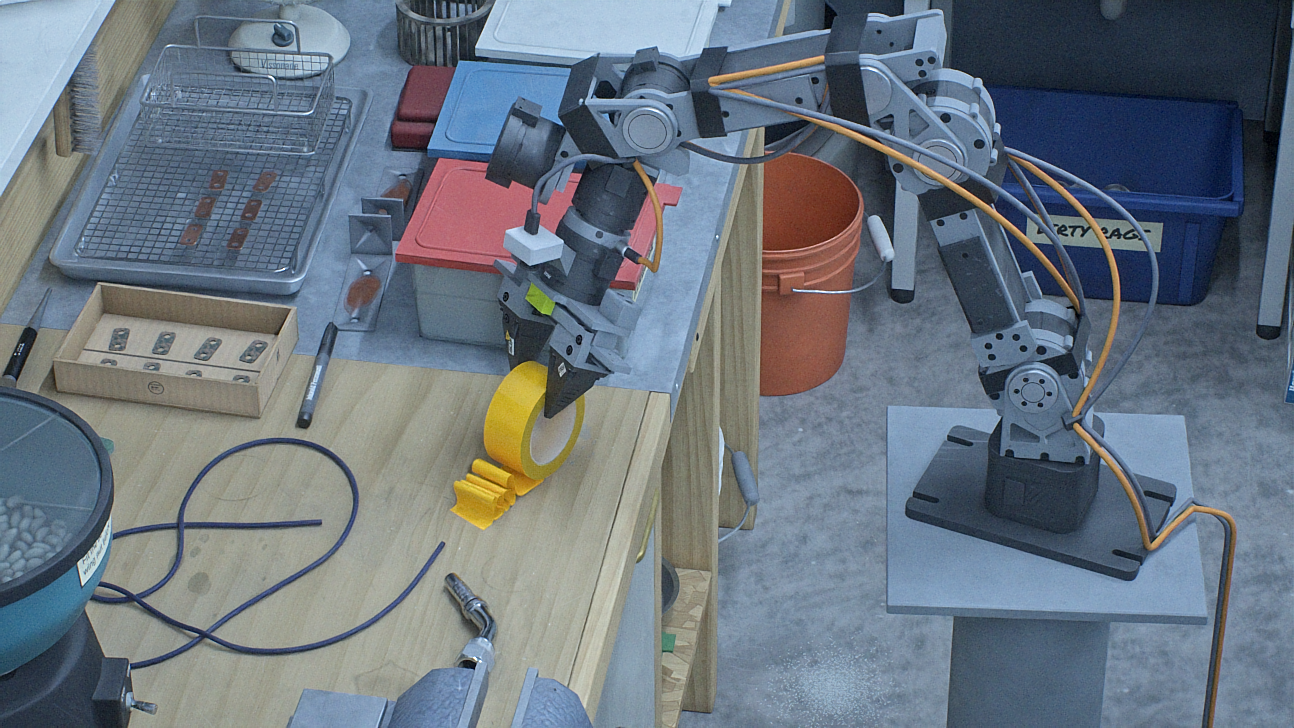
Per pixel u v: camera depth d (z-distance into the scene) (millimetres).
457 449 2830
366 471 2807
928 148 2606
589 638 2632
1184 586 2752
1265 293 4456
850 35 2599
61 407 2483
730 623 4036
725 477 4137
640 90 2635
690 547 3767
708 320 3582
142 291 2964
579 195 2712
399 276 3038
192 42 3376
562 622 2648
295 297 3013
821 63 2605
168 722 2558
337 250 3073
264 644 2630
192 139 3173
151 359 2931
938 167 2614
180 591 2683
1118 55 4926
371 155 3203
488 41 3180
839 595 4077
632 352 2941
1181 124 4642
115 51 3253
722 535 4172
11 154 2351
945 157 2552
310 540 2734
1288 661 3972
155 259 3058
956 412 2946
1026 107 4664
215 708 2570
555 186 2690
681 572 3779
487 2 3323
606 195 2698
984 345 2708
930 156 2550
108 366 2870
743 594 4080
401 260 2897
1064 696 2877
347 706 2417
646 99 2632
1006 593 2747
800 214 4483
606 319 2707
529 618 2652
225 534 2741
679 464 3702
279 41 3313
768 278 4281
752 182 3881
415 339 2959
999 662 2861
